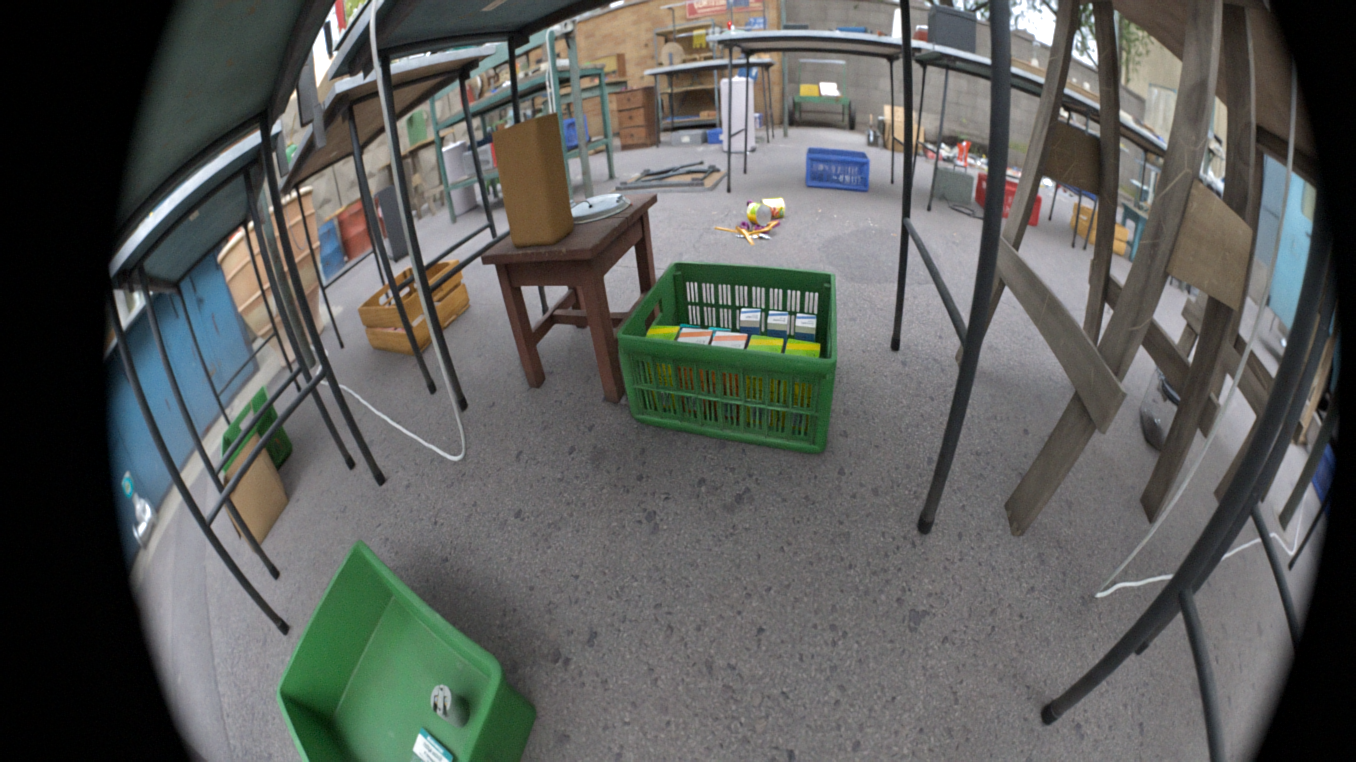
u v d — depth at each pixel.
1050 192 2.779
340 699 0.253
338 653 0.279
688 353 0.622
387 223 1.963
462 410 0.793
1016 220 0.607
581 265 0.654
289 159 0.604
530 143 0.556
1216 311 0.194
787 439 0.650
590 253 0.615
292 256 0.340
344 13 0.361
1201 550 0.090
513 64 0.749
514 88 0.780
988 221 0.299
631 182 2.311
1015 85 1.640
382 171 3.396
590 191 2.210
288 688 0.161
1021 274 0.562
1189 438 0.268
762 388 0.621
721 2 4.682
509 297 0.736
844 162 1.993
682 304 0.914
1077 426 0.368
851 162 1.975
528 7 0.609
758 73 5.106
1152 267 0.237
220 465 0.227
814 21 5.331
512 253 0.655
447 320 1.147
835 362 0.562
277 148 0.348
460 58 0.720
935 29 1.312
